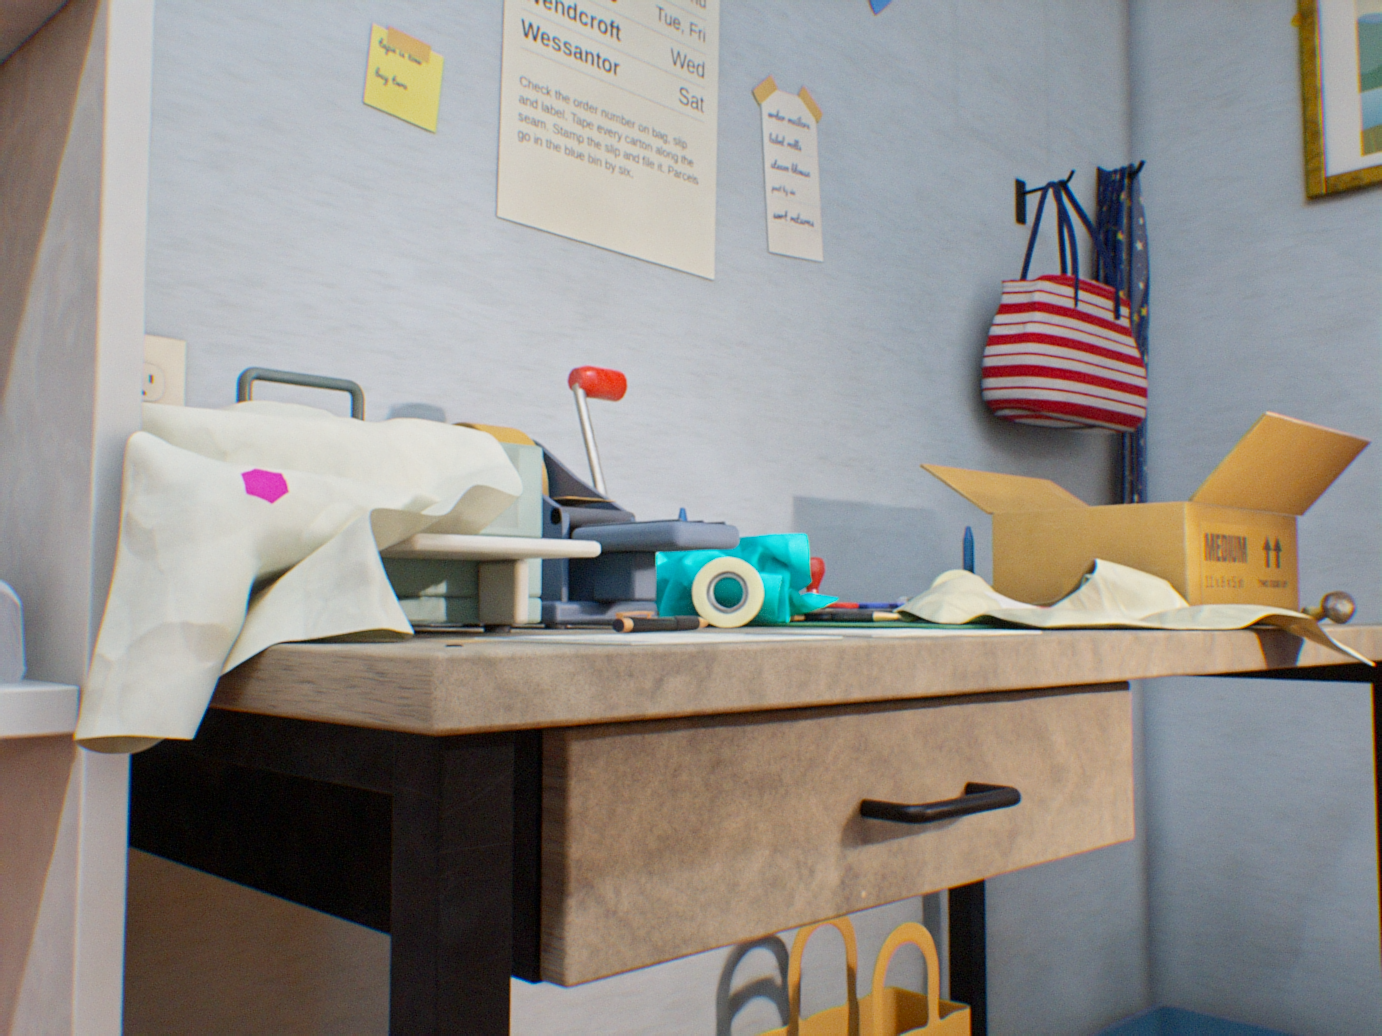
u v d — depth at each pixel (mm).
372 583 557
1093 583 1189
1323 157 1960
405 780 505
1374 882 1874
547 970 538
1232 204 2076
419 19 1203
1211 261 2096
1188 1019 2015
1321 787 1933
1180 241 2135
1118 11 2199
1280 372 2008
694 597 1018
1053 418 1767
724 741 601
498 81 1264
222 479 571
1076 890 1957
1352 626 1155
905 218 1732
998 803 693
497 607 763
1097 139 2124
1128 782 871
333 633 548
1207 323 2095
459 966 490
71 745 593
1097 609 1186
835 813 654
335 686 508
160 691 528
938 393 1766
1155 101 2179
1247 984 1995
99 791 587
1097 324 1842
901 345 1712
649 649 533
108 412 598
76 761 587
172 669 532
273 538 581
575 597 1019
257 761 605
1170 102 2160
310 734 571
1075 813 820
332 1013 1092
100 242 601
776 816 623
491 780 504
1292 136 2013
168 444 590
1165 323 2146
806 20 1605
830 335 1607
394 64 1180
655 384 1392
